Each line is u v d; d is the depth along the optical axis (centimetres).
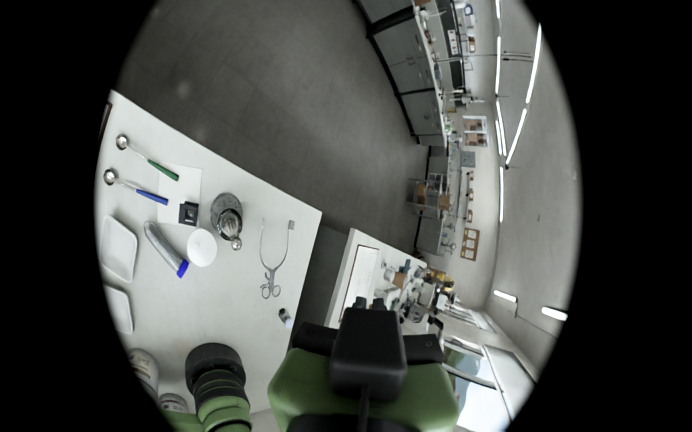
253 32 85.9
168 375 13.3
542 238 99.4
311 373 5.7
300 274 45.1
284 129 124.4
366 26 190.2
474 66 356.2
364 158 215.1
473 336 146.2
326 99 153.7
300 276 45.1
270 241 37.0
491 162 397.4
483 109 441.6
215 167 25.5
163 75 45.2
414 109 279.7
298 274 44.5
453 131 531.0
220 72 76.5
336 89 162.2
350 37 167.6
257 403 33.0
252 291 33.8
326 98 153.5
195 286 22.9
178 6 34.3
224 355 24.0
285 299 41.5
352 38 170.6
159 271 16.6
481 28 233.4
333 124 165.4
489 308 268.7
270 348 37.9
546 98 70.9
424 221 477.9
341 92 168.5
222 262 27.9
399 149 308.0
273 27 96.8
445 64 217.1
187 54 54.3
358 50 182.3
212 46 66.3
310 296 69.6
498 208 354.7
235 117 92.5
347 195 195.8
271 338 38.2
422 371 5.2
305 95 134.4
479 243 381.3
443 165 473.8
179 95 58.2
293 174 136.8
